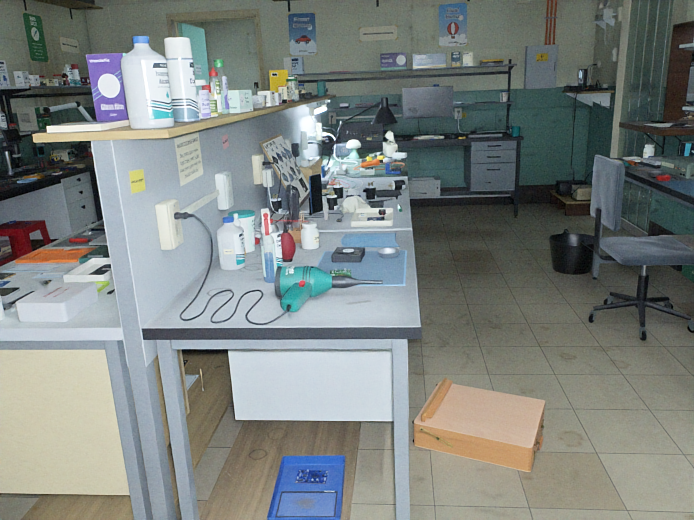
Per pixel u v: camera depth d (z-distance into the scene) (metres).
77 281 1.733
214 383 2.444
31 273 1.843
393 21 5.976
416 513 1.890
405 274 1.671
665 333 3.100
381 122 3.409
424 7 5.915
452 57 5.883
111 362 1.431
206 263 1.846
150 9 6.142
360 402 1.864
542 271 4.158
